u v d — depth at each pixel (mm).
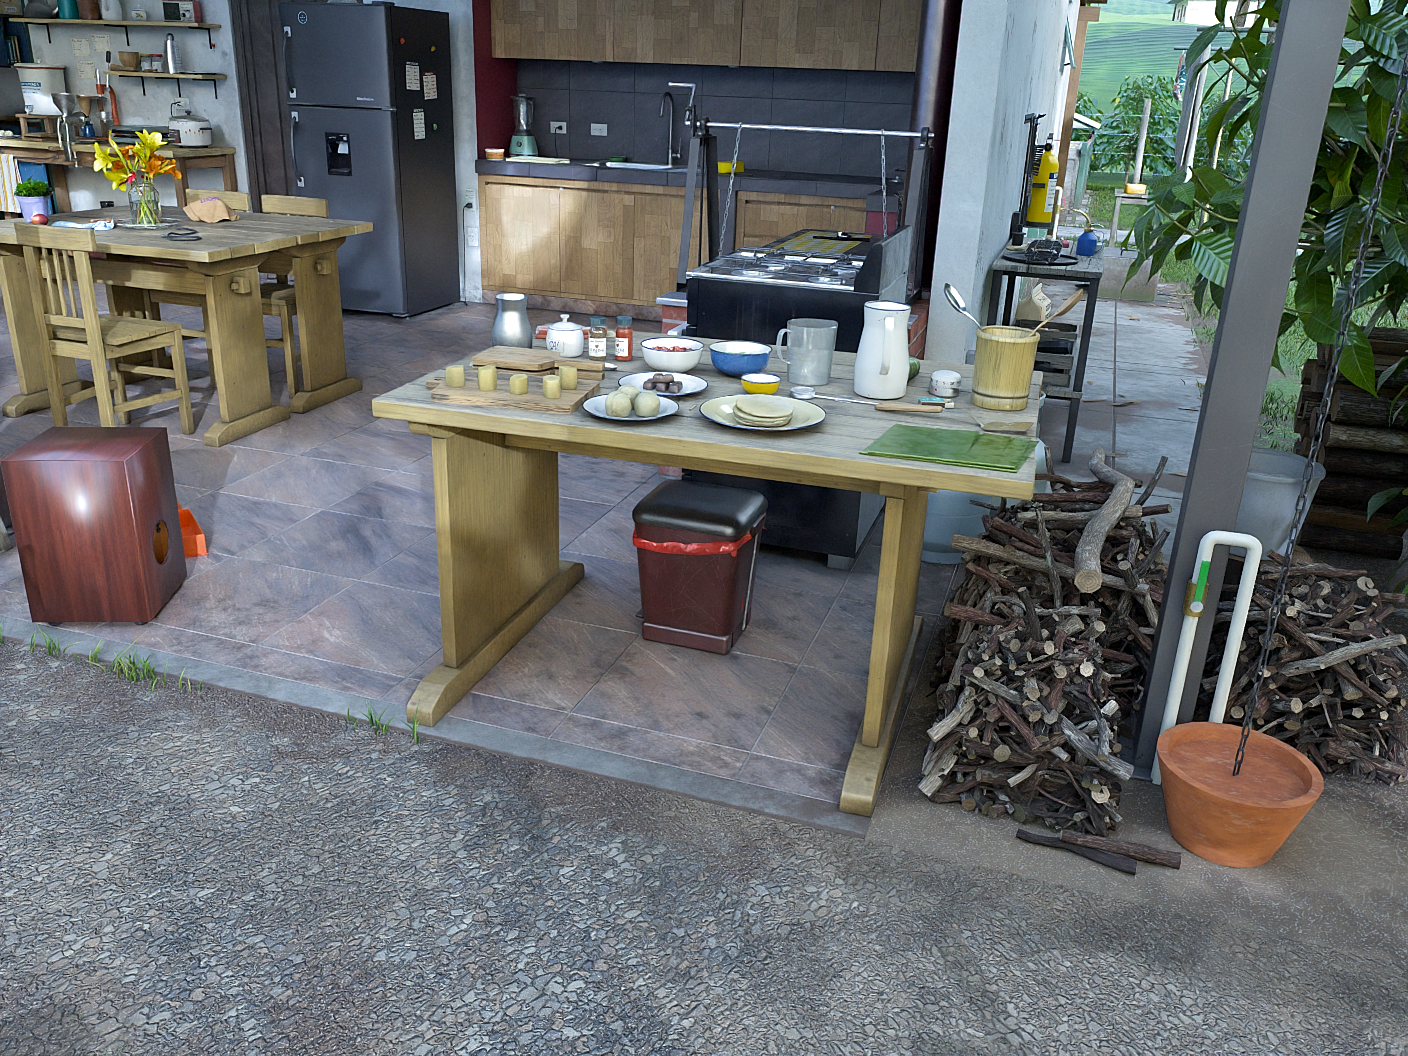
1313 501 3875
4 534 3477
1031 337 2429
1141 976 1974
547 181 7053
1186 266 10220
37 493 2880
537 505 3080
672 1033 1819
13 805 2310
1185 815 2265
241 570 3415
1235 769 2290
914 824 2364
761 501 3025
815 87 6889
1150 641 2677
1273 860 2294
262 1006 1841
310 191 6699
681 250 4181
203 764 2468
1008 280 5419
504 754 2545
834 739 2652
